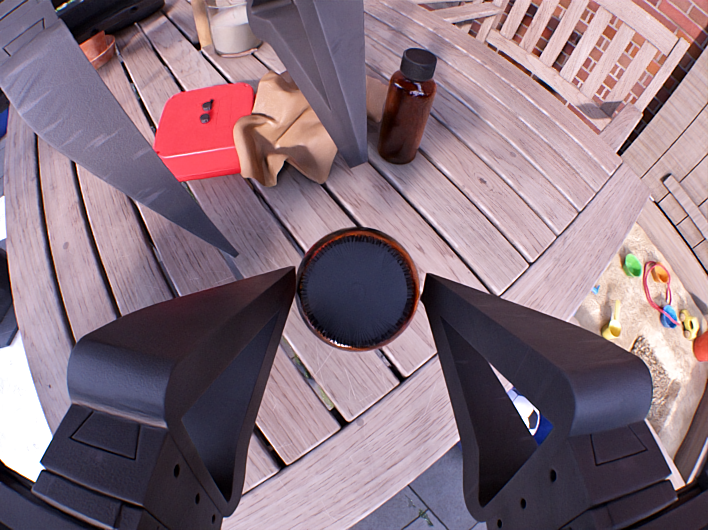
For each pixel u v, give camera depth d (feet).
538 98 1.510
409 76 0.889
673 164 2.985
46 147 1.185
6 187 1.077
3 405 1.032
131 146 0.213
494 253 1.087
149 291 0.949
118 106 0.196
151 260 0.992
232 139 1.057
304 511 0.730
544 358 0.168
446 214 1.137
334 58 0.282
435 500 2.732
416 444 0.825
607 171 1.341
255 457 0.784
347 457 0.801
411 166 1.216
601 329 3.073
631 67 2.098
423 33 1.682
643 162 3.349
